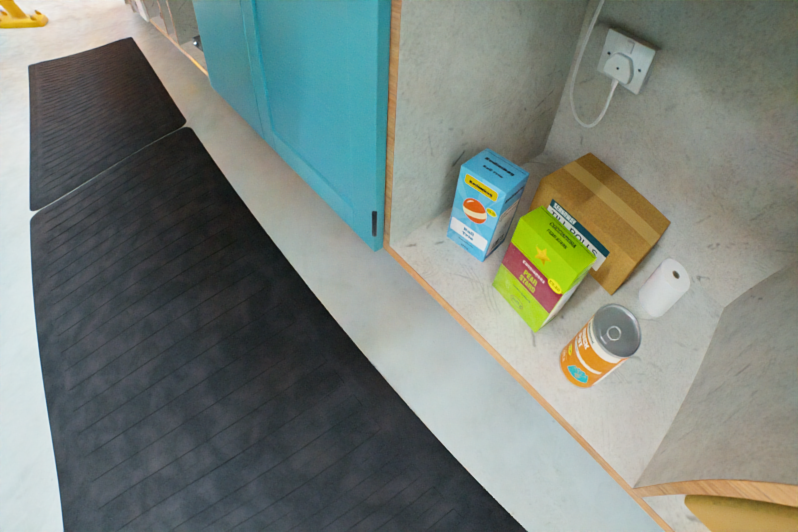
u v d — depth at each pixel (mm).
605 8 477
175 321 612
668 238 615
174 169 854
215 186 816
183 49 1167
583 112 645
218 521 424
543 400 469
